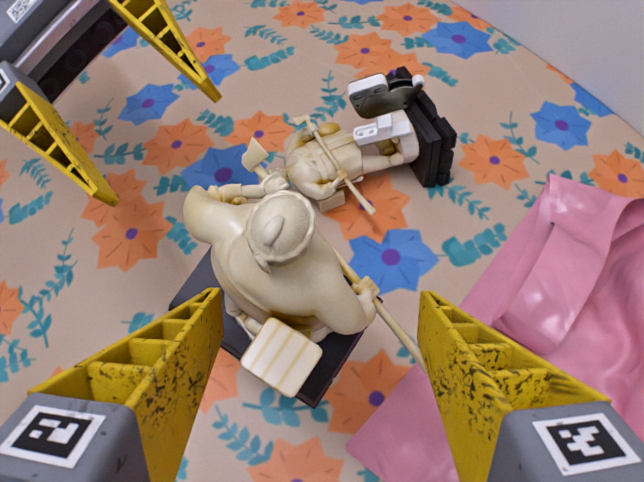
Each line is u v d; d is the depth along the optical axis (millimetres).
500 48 464
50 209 413
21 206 420
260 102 451
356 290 150
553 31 416
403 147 353
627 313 292
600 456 59
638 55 346
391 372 313
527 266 329
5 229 408
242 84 467
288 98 450
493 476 75
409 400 295
